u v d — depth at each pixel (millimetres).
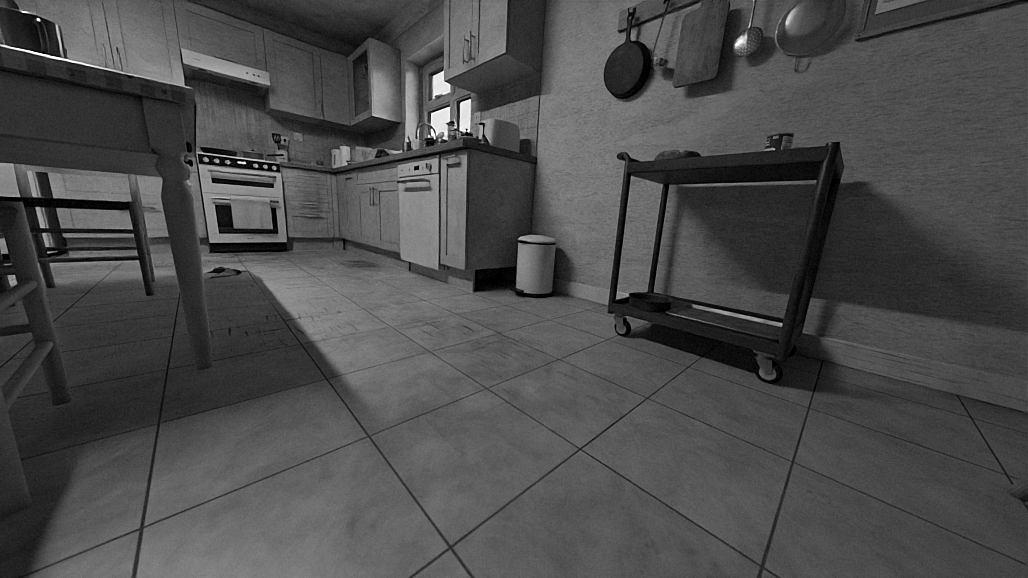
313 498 556
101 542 466
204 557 454
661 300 1538
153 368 948
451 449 691
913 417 921
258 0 3139
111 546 462
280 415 770
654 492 610
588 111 1944
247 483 578
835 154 891
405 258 2588
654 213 1729
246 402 813
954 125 1026
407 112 3541
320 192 3570
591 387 985
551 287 2127
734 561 491
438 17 2920
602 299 1996
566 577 456
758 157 1008
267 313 1481
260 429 718
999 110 967
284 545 477
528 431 764
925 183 1079
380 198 2860
